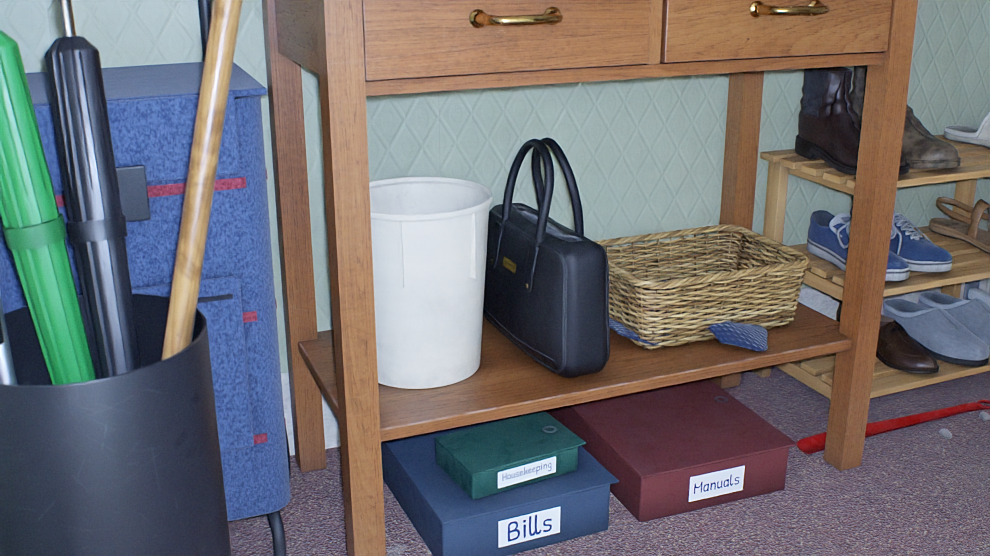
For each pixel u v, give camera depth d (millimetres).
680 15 1204
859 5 1300
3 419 736
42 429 735
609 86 1636
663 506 1424
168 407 780
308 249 1447
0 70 781
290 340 1480
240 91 1092
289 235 1430
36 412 730
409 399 1300
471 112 1558
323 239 1527
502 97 1570
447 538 1297
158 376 766
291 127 1385
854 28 1308
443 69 1111
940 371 1749
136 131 1054
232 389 1190
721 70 1257
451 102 1540
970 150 1772
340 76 1067
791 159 1699
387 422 1240
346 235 1122
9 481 754
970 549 1345
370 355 1177
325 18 1043
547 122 1612
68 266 848
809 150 1695
